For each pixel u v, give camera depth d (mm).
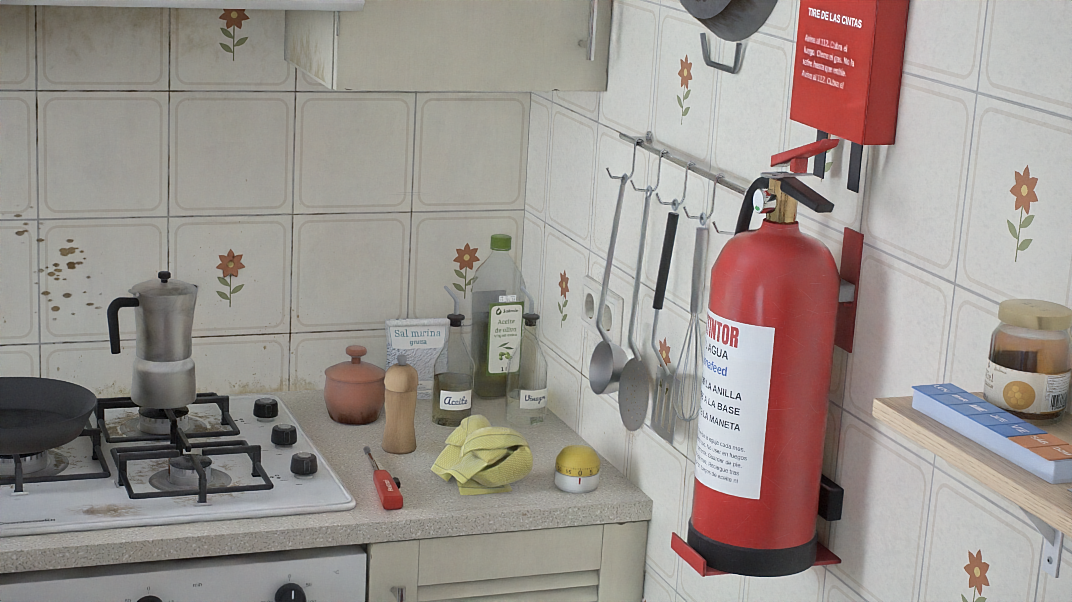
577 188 2936
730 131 2422
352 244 3077
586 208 2904
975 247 1905
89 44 2849
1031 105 1806
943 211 1958
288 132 2991
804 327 2054
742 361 2069
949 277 1952
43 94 2844
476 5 2701
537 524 2646
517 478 2680
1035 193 1805
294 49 2886
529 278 3159
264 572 2529
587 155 2892
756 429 2080
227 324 3039
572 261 2968
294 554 2559
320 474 2699
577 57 2776
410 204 3094
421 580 2613
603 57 2790
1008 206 1848
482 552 2635
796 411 2079
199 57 2911
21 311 2918
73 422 2594
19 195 2871
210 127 2946
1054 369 1704
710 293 2108
